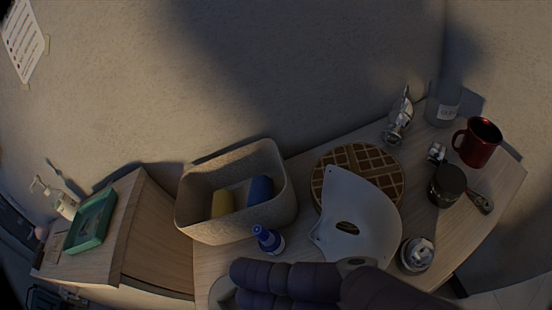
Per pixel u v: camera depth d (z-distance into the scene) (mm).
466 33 269
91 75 192
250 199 316
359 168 311
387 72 373
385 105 434
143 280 199
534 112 152
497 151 243
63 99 180
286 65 309
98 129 251
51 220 306
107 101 232
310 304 57
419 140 353
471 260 413
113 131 269
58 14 93
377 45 325
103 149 279
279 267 62
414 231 229
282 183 377
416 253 176
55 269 138
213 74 282
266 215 260
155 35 209
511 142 238
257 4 231
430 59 379
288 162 425
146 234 265
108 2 140
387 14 283
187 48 241
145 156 328
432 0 269
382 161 307
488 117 300
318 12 261
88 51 167
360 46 319
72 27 126
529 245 157
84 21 134
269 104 348
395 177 276
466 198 222
